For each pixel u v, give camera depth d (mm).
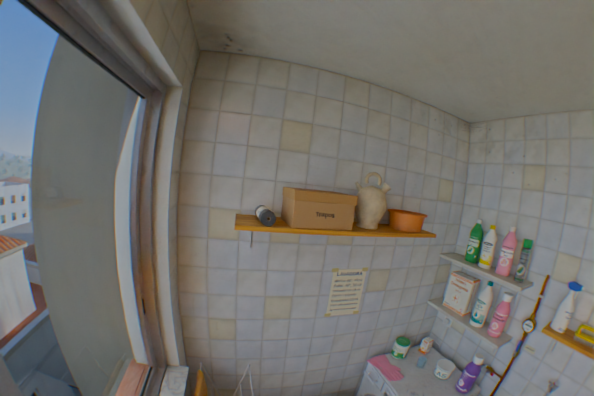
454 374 1098
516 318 913
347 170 1191
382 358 1321
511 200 1078
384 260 1326
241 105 1019
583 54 320
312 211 933
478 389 918
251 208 1093
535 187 919
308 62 1032
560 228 752
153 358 850
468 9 439
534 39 412
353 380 1430
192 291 1067
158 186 837
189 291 1062
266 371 1234
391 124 1225
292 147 1105
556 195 787
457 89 976
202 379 945
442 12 496
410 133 1265
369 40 763
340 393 1423
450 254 1412
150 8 369
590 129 565
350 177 1200
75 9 221
